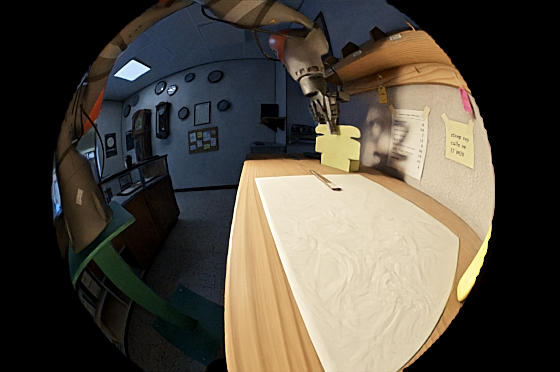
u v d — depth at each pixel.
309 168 0.318
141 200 0.745
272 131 2.284
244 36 0.844
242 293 0.055
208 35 0.637
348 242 0.089
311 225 0.113
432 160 0.144
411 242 0.067
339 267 0.068
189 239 1.199
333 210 0.136
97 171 0.834
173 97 1.586
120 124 1.272
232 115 2.041
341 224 0.112
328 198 0.164
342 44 0.282
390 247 0.072
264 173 0.270
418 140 0.179
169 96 1.545
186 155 2.155
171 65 1.016
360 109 0.399
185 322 0.334
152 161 0.922
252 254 0.084
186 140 2.040
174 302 0.498
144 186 0.814
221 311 0.554
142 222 0.724
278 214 0.131
